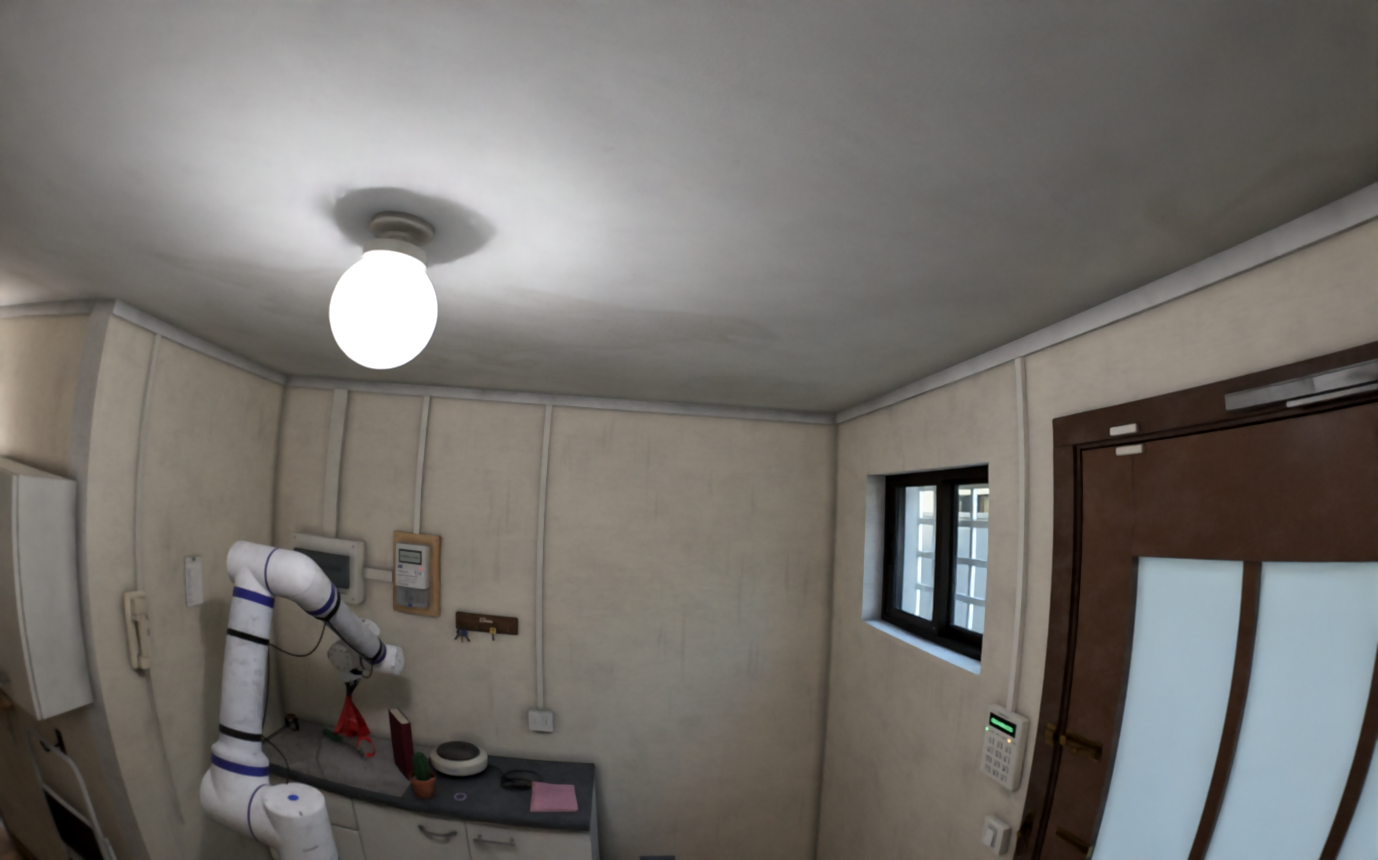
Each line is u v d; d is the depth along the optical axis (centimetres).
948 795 114.9
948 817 112.4
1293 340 50.3
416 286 62.9
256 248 66.8
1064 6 29.9
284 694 153.0
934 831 116.5
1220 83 32.0
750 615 202.7
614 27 36.2
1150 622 72.7
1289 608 48.1
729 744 192.8
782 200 63.8
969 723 113.7
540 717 176.0
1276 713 45.3
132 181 38.7
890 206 63.5
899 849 130.5
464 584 180.7
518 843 133.4
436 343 129.1
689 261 82.3
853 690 180.3
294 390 173.5
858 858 153.7
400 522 178.2
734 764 191.8
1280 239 50.4
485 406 192.0
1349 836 25.6
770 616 204.3
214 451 127.3
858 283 88.3
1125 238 63.2
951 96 42.8
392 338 61.1
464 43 35.7
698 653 196.2
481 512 186.2
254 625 89.2
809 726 200.6
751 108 46.9
